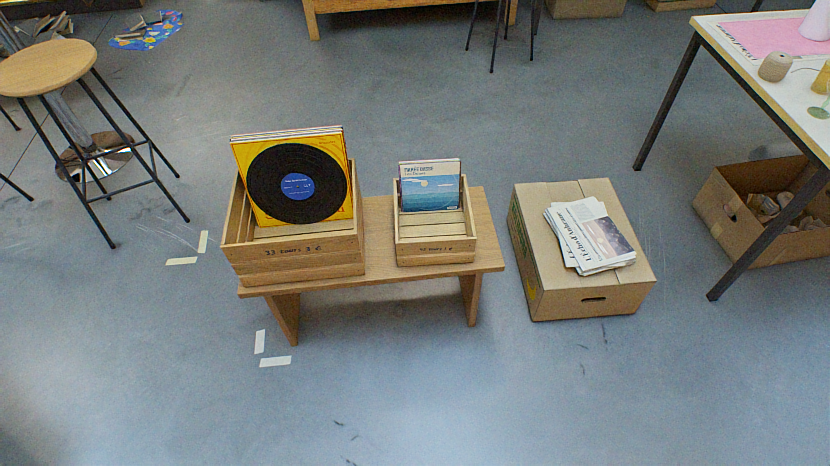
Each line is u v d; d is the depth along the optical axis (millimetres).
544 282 1552
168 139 2446
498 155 2299
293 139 1291
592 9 3092
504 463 1424
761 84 1388
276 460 1445
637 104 2532
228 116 2556
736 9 3189
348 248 1261
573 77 2706
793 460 1401
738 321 1701
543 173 2213
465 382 1587
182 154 2367
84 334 1736
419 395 1564
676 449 1433
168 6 3426
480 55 2878
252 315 1771
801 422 1470
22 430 1516
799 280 1804
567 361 1624
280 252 1242
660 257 1891
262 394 1578
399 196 1509
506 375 1599
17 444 1488
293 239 1209
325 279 1367
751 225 1737
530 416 1510
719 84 2634
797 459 1402
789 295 1763
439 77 2738
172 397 1578
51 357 1679
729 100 2538
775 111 1340
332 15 3256
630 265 1585
